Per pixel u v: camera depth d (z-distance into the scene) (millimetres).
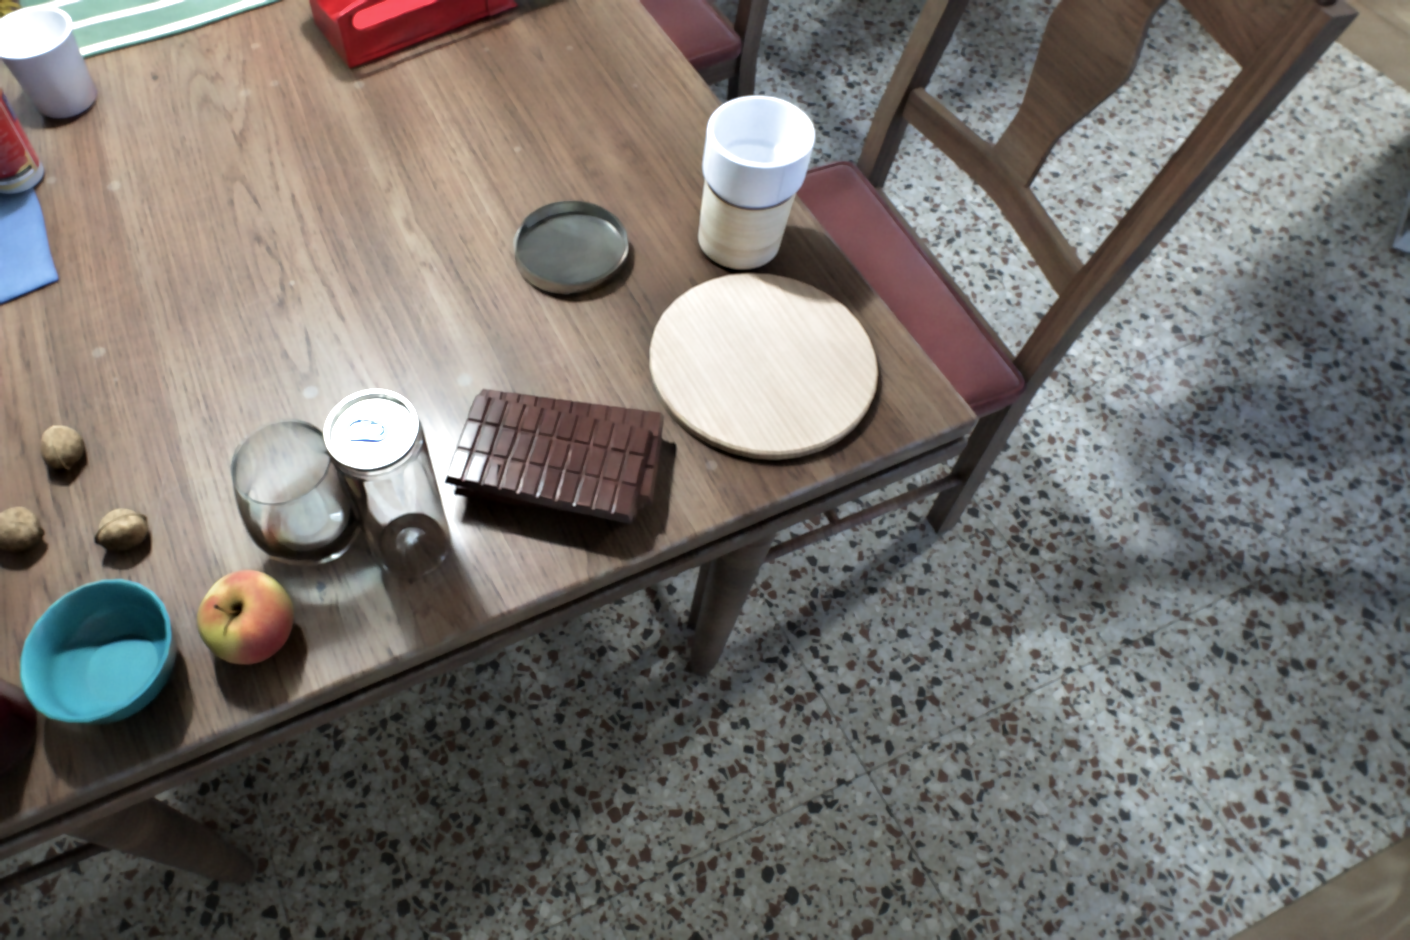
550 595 661
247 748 640
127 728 618
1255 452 1573
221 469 721
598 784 1319
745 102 747
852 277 807
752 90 1573
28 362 780
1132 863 1249
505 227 848
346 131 921
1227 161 863
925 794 1301
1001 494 1544
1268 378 1651
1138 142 1971
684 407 726
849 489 729
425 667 663
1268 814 1277
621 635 1433
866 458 712
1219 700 1359
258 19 1020
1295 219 1847
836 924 1220
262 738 640
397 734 1362
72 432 719
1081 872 1245
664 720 1364
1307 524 1502
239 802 1318
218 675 636
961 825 1279
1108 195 1893
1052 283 1062
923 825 1280
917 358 760
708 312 775
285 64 978
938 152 1970
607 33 992
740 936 1216
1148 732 1338
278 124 929
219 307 806
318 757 1348
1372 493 1528
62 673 622
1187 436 1593
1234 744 1326
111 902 1255
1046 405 1633
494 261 826
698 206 855
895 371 754
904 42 2164
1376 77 2061
